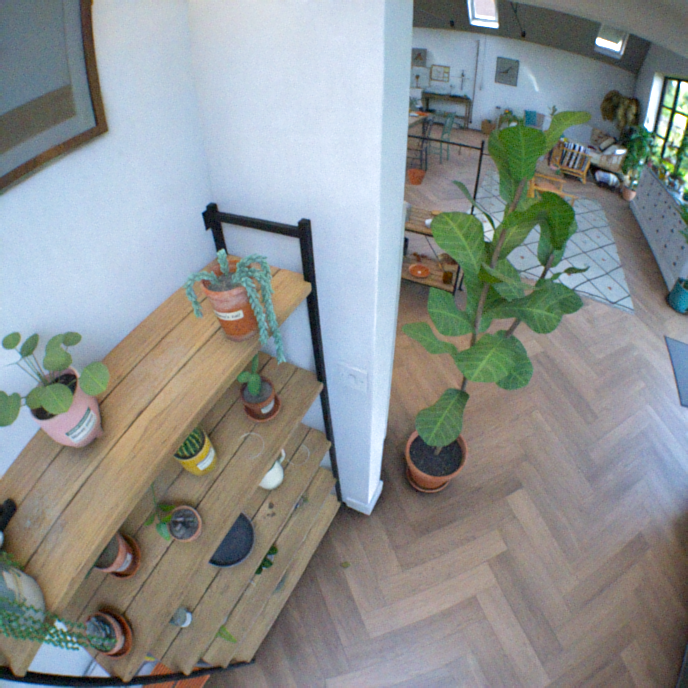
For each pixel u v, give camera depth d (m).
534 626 1.239
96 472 0.421
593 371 2.463
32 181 0.363
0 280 0.357
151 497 0.713
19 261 0.385
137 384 0.551
